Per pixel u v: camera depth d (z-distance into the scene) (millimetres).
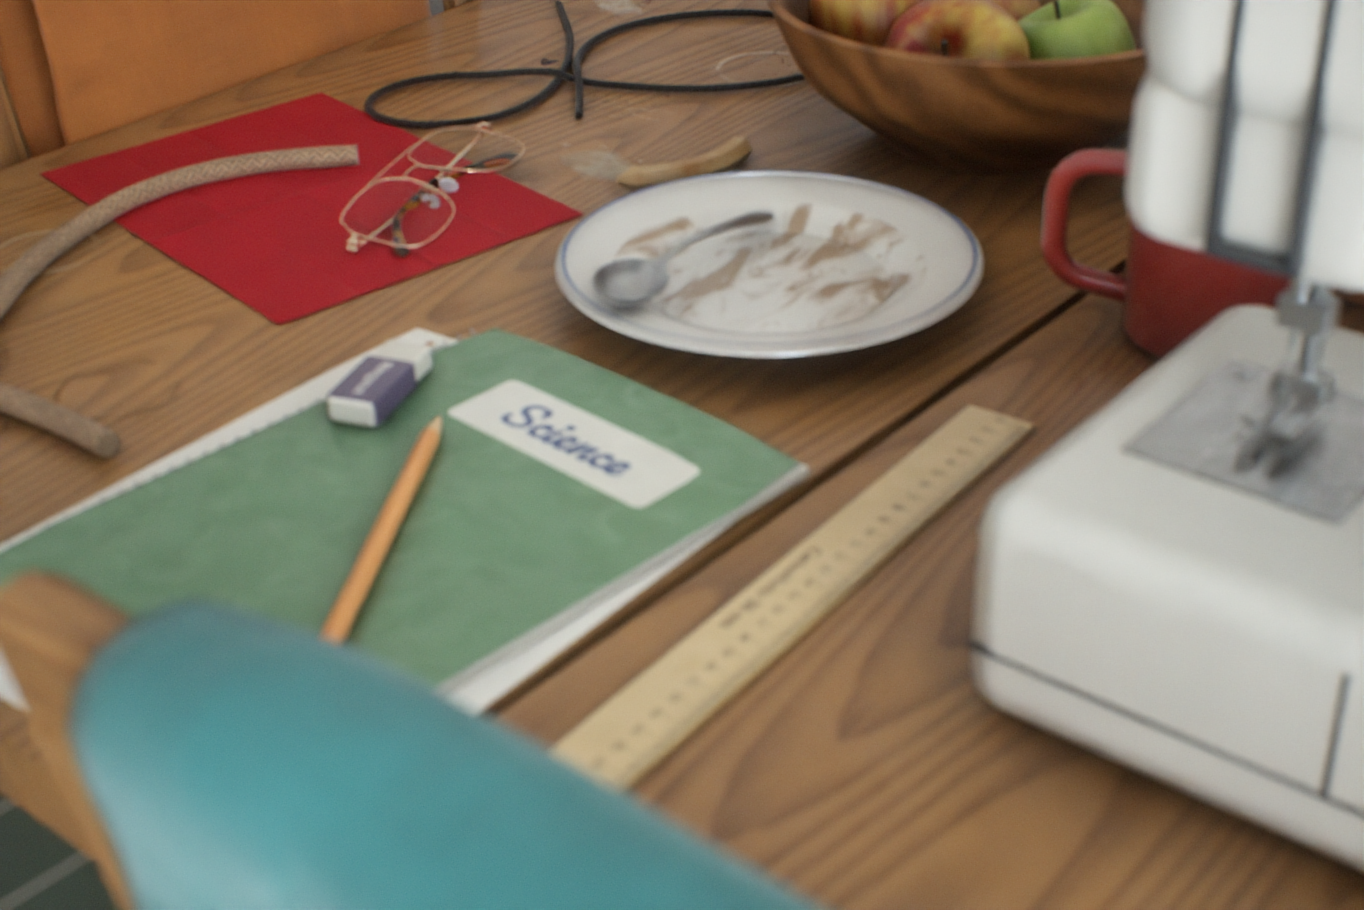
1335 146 496
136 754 359
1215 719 542
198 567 683
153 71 1119
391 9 1247
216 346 850
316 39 1204
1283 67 490
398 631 645
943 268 859
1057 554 556
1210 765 550
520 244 936
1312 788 530
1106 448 588
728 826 570
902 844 561
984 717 611
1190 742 551
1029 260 905
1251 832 562
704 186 944
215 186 1008
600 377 797
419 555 685
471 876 316
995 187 981
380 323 866
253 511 714
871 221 911
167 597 667
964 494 727
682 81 1131
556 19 1239
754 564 690
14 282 892
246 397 809
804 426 775
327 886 331
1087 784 582
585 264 871
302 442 757
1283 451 580
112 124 1108
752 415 784
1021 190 977
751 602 664
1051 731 604
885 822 570
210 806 346
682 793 583
